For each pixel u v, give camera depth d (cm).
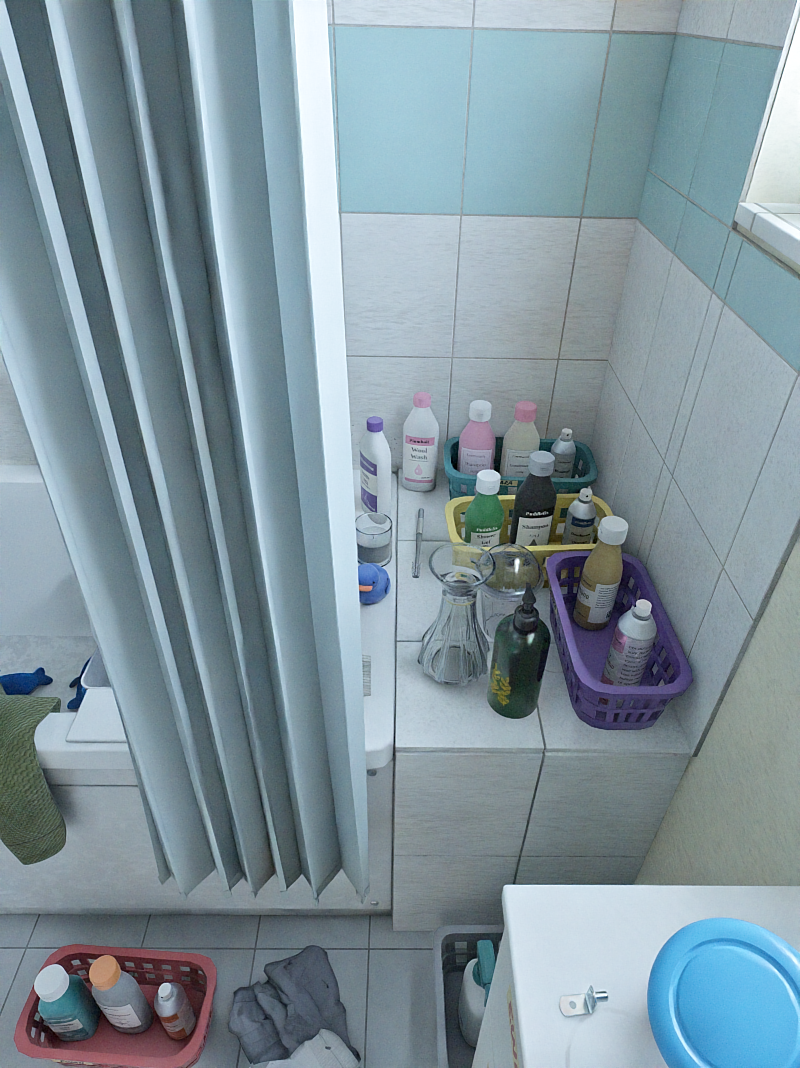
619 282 122.4
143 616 72.2
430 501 136.6
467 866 111.1
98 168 43.5
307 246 44.5
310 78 40.8
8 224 46.7
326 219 45.9
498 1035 58.3
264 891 116.4
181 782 89.0
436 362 131.4
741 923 33.0
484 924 123.8
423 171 111.5
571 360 131.4
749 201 81.0
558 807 100.7
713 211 87.5
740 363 80.2
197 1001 116.0
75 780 97.0
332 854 99.0
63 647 157.8
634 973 48.4
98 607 66.9
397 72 103.4
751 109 78.3
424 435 130.9
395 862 110.2
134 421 56.4
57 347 53.0
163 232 44.7
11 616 157.9
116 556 66.0
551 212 115.3
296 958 115.6
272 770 85.1
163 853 99.3
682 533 95.8
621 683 91.9
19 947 122.3
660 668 97.3
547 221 116.2
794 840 69.5
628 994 47.3
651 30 100.4
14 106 42.9
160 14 40.2
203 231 47.4
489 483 108.1
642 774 95.8
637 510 113.8
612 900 52.3
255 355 51.8
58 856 109.0
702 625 89.2
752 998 30.8
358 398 135.9
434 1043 112.3
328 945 123.6
